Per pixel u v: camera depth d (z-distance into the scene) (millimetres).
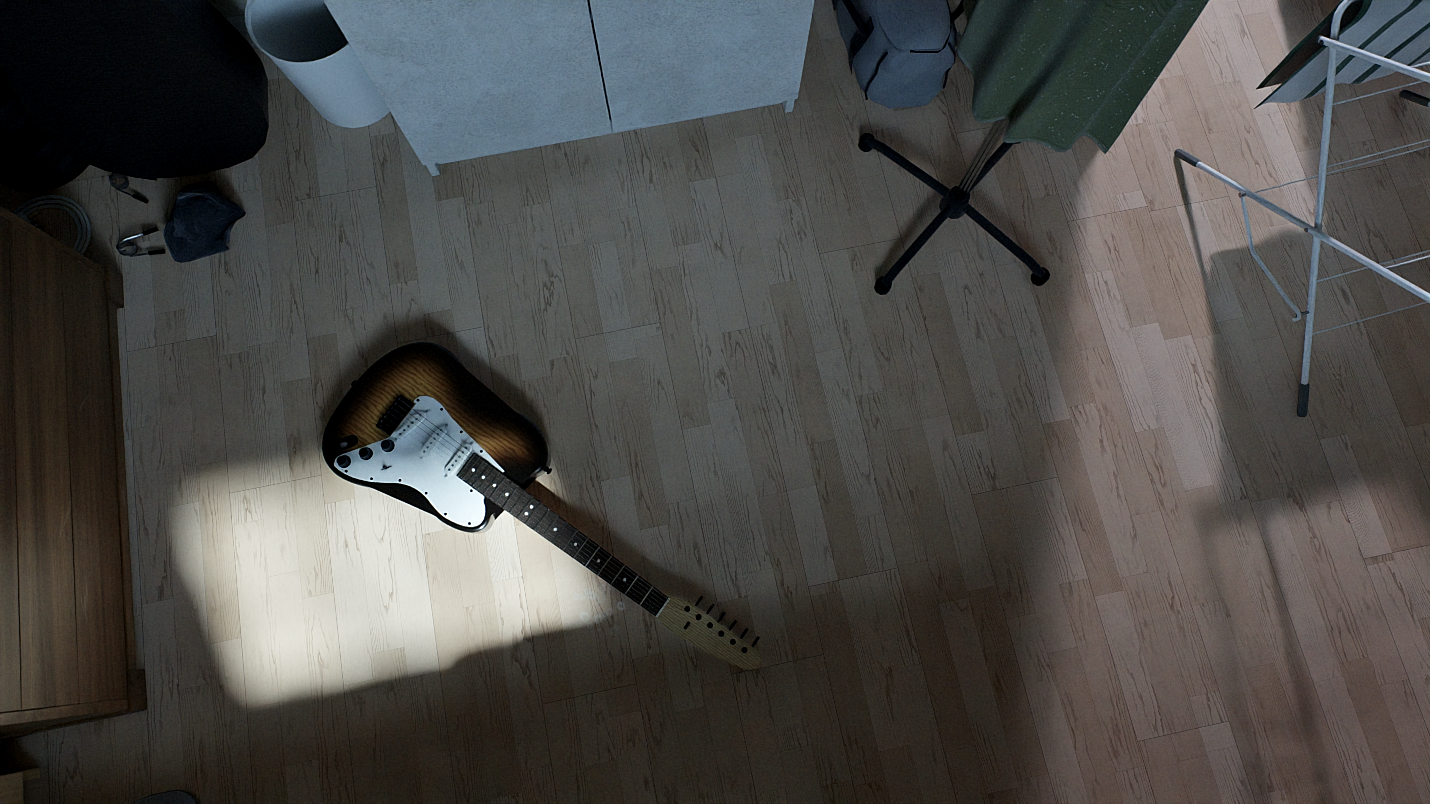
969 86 2083
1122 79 1264
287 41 1941
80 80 1718
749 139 2046
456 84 1694
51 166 1935
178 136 1883
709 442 1880
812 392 1908
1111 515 1853
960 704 1763
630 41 1677
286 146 2029
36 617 1511
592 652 1779
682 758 1735
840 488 1861
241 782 1717
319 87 1869
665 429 1886
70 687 1558
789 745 1742
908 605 1807
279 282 1953
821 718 1755
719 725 1750
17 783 1632
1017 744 1747
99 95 1756
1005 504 1856
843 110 2065
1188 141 2056
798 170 2029
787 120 2058
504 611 1796
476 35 1577
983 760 1740
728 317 1945
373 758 1729
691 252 1980
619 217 1997
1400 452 1891
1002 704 1764
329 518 1835
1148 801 1726
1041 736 1751
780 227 1996
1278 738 1755
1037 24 1211
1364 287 1977
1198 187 2029
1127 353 1936
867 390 1910
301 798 1711
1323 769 1743
